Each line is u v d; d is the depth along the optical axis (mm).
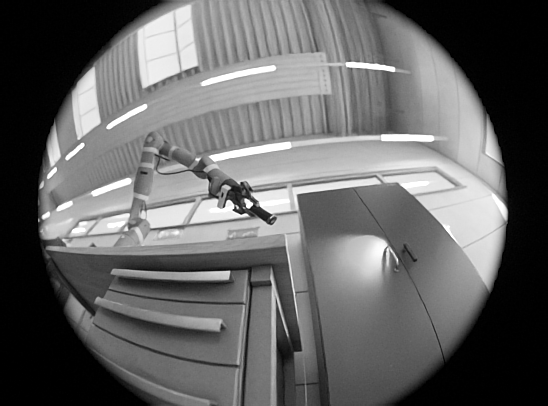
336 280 709
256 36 3660
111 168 5501
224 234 1884
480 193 1584
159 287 387
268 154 4005
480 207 1375
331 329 536
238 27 3549
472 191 1675
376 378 337
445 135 2657
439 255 650
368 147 3611
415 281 593
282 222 1909
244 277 395
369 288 638
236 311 324
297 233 1731
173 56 4410
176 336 276
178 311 328
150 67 4174
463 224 1286
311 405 544
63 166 4300
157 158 5511
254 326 314
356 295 628
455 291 468
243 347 272
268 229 1849
